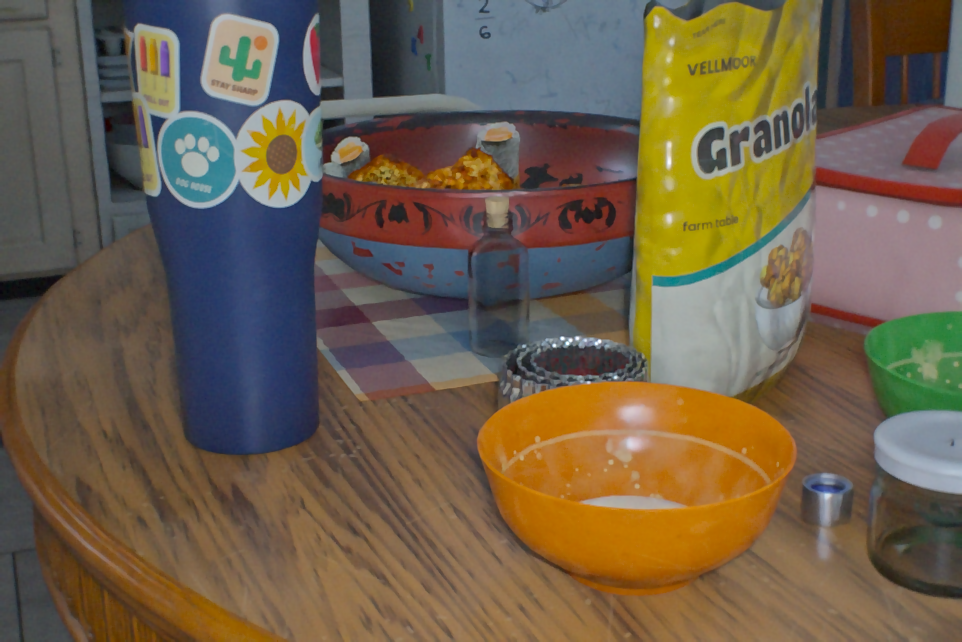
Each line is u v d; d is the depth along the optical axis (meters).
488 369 0.847
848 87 4.910
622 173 1.106
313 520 0.656
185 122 0.661
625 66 3.578
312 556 0.621
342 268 1.066
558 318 0.940
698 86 0.680
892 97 4.682
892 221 0.858
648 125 0.687
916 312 0.857
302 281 0.717
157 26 0.649
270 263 0.695
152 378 0.842
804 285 0.781
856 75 1.793
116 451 0.737
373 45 3.969
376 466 0.714
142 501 0.678
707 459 0.645
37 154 3.367
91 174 3.448
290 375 0.724
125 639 0.668
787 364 0.800
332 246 0.955
